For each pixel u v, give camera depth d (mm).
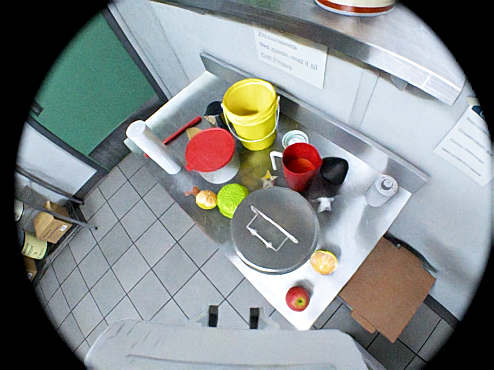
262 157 803
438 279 945
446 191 561
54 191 1703
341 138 718
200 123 924
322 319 1318
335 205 686
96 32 1278
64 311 1616
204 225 737
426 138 496
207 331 159
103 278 1679
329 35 259
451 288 898
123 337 138
